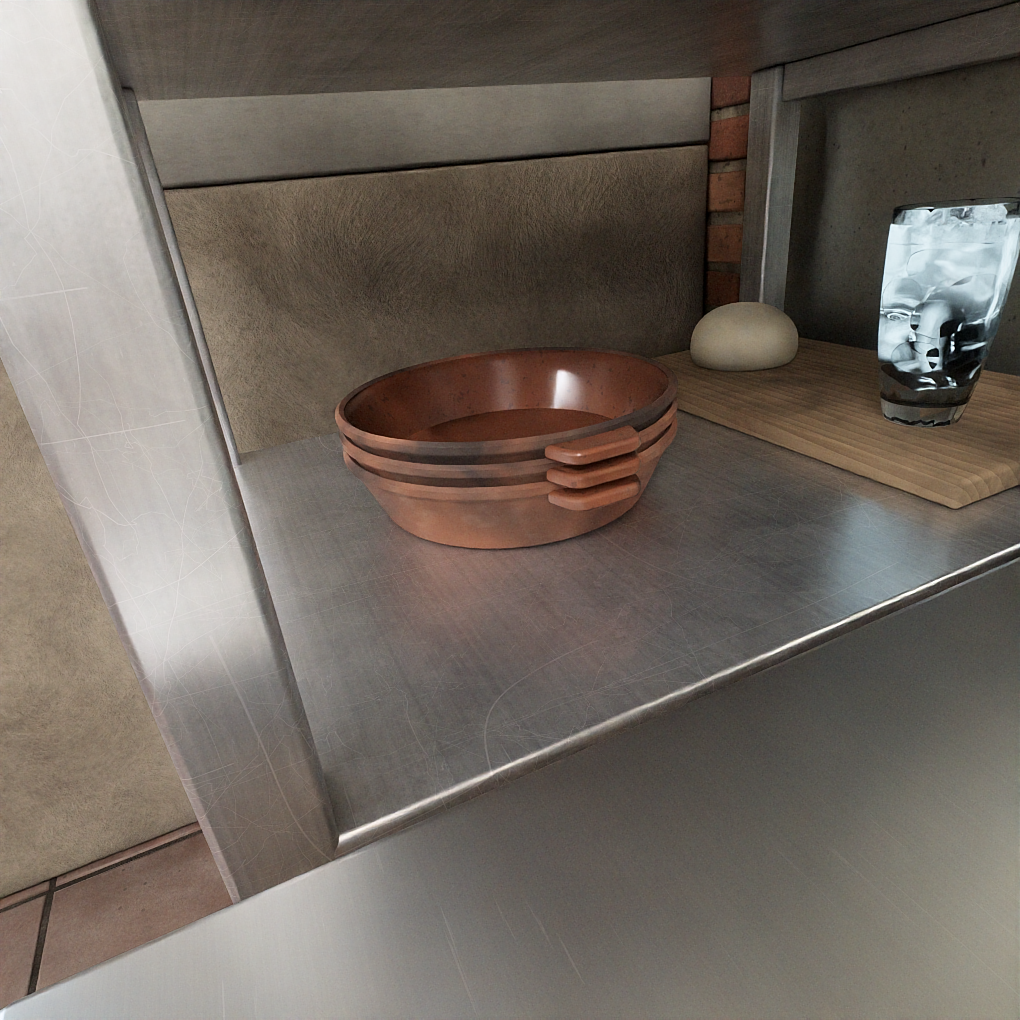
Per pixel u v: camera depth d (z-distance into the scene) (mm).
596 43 500
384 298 785
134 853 903
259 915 152
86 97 136
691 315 980
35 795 824
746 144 844
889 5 474
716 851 156
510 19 405
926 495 425
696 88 855
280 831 224
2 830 822
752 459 514
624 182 860
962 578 354
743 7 436
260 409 772
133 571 174
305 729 216
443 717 289
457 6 366
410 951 141
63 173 139
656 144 860
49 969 770
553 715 284
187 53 406
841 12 481
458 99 741
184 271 540
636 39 500
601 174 843
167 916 816
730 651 311
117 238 147
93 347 152
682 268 944
